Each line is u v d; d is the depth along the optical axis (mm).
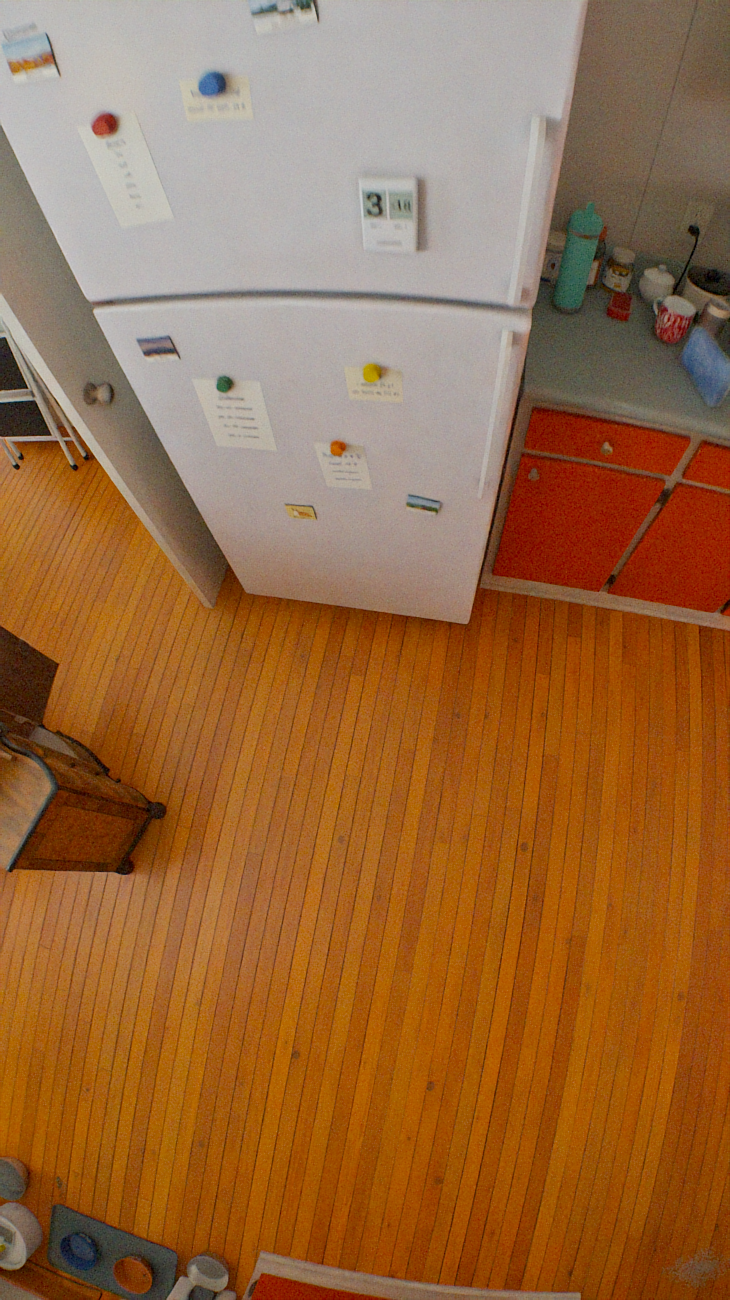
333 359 823
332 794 1628
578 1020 1362
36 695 1477
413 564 1410
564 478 1288
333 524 1295
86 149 486
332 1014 1389
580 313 1139
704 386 1015
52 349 847
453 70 394
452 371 810
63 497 2102
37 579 1948
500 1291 1037
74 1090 1276
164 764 1669
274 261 657
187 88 423
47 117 437
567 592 1820
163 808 1584
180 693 1757
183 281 696
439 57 382
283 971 1436
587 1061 1314
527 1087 1295
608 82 768
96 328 950
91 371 977
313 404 928
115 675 1786
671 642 1788
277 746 1686
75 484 2126
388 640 1811
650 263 1144
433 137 470
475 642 1802
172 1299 940
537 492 1360
